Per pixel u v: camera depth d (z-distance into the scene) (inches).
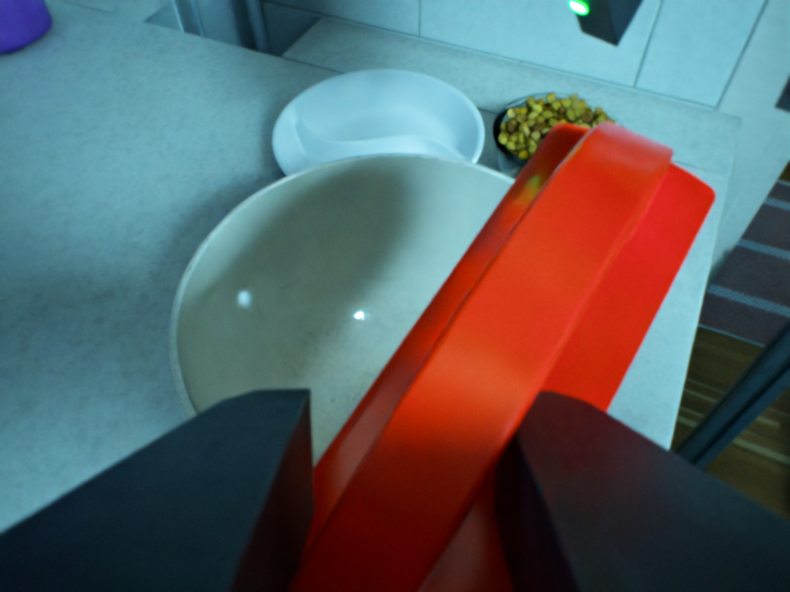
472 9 20.79
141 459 3.43
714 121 19.25
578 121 16.22
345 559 3.52
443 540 3.43
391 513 3.52
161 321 15.11
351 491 3.59
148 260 16.33
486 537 4.70
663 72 19.49
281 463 3.41
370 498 3.56
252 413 4.03
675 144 18.63
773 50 17.63
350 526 3.55
